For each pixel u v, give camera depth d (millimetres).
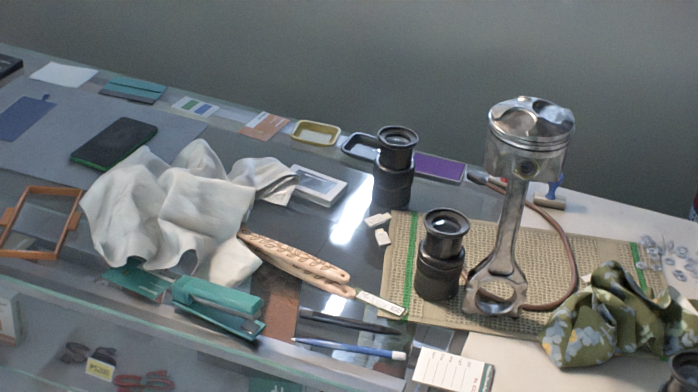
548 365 1178
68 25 3016
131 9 2906
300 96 2859
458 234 1194
